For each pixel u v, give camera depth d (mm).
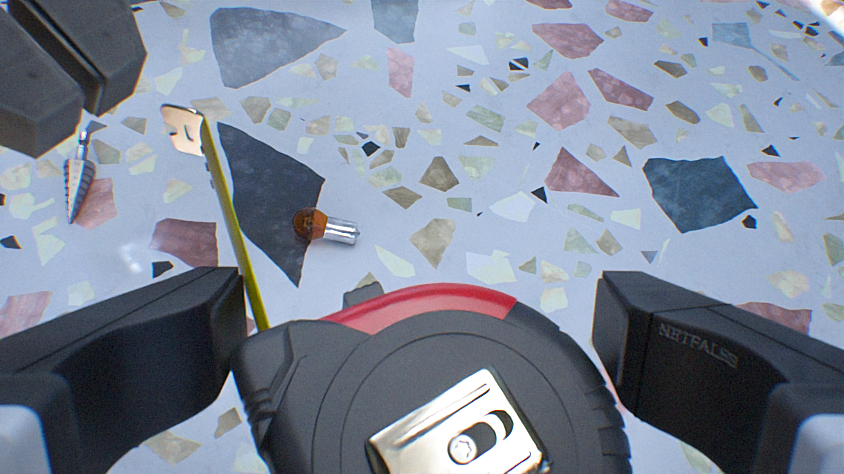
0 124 99
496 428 117
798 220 514
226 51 526
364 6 581
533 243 465
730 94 587
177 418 114
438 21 584
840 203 531
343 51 545
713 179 526
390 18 577
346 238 431
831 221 519
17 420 61
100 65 102
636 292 121
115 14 105
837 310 471
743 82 599
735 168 536
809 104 596
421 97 529
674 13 643
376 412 116
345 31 559
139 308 110
